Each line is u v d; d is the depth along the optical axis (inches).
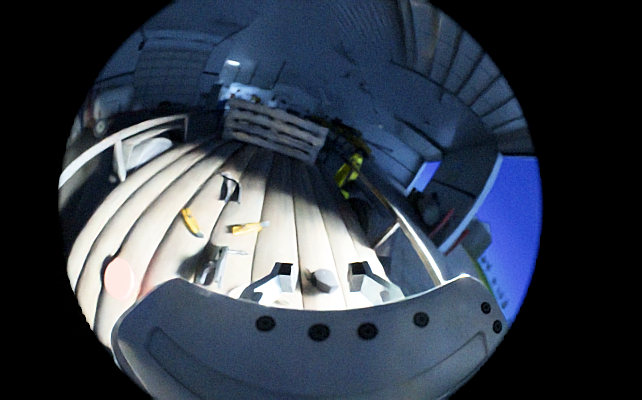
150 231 13.39
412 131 338.36
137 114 95.17
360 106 487.83
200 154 36.22
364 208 46.77
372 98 312.23
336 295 20.04
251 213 27.27
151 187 18.51
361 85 252.24
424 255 19.64
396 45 64.98
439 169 284.52
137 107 57.63
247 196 30.76
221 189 28.62
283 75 462.00
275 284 3.22
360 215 47.33
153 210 15.95
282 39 153.19
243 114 49.38
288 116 53.33
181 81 158.85
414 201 316.54
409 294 52.87
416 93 149.15
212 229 20.69
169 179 22.84
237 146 52.39
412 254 89.93
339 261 26.64
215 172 32.42
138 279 7.76
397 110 293.29
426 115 194.82
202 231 19.06
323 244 28.76
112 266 4.89
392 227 30.02
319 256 25.72
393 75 145.41
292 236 27.19
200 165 32.00
